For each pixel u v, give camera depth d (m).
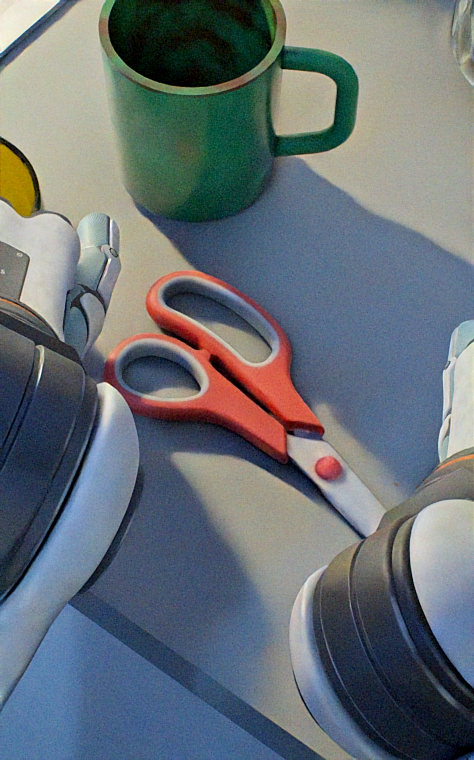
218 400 0.694
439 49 0.820
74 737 0.939
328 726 0.467
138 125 0.707
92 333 0.552
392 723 0.455
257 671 0.639
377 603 0.453
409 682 0.448
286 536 0.671
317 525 0.674
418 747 0.460
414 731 0.455
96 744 0.919
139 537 0.670
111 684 0.816
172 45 0.757
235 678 0.638
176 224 0.758
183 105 0.684
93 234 0.613
